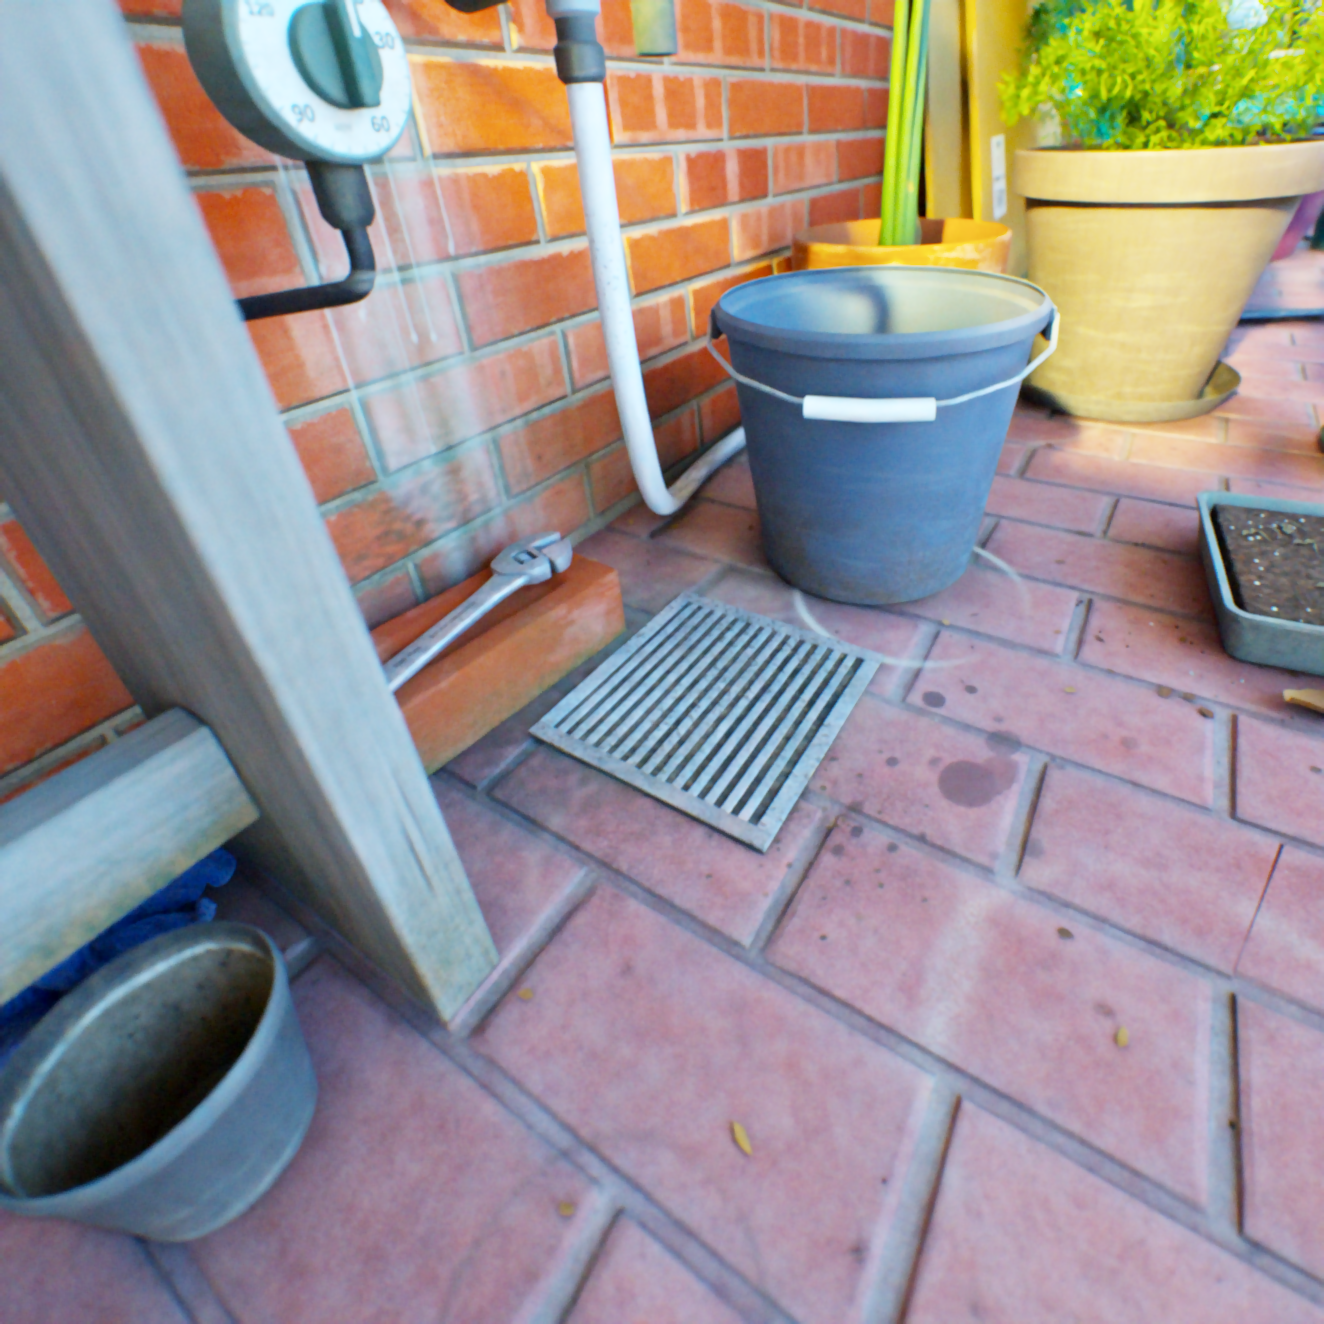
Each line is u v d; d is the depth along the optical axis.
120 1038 0.292
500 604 0.555
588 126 0.465
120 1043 0.292
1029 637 0.575
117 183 0.170
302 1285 0.263
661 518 0.784
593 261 0.511
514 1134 0.301
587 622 0.561
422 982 0.320
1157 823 0.418
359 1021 0.343
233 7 0.276
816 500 0.571
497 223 0.567
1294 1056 0.312
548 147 0.594
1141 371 0.938
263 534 0.216
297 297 0.379
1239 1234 0.265
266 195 0.422
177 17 0.370
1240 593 0.541
